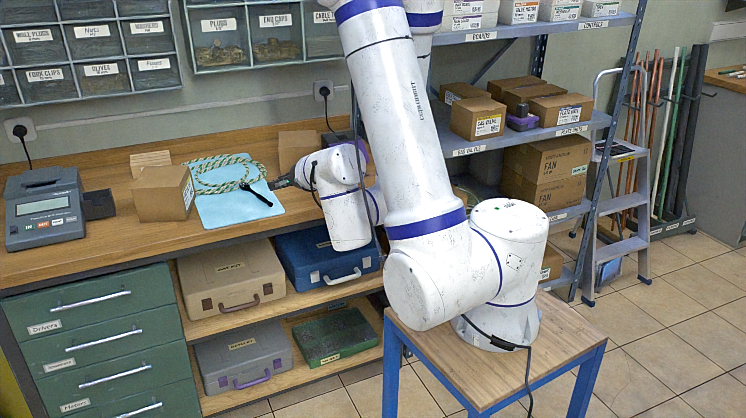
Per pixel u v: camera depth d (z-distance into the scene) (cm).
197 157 200.2
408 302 100.2
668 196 319.1
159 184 155.3
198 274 184.0
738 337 245.4
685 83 305.6
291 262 190.8
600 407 210.7
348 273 198.7
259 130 211.1
